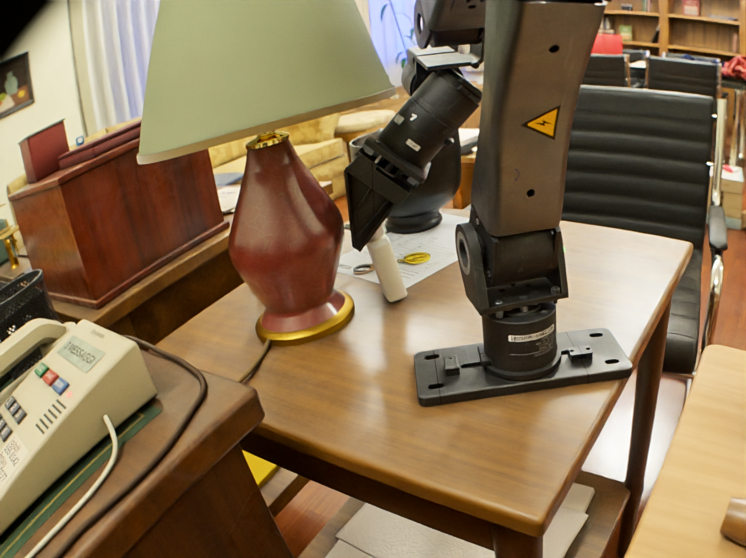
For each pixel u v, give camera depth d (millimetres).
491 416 469
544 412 471
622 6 4529
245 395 374
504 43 275
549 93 318
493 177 369
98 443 338
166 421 354
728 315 1943
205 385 379
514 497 400
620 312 595
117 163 534
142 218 605
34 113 2107
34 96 2031
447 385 487
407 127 494
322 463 526
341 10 375
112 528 282
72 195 488
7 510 263
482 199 398
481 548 920
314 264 531
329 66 379
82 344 353
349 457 441
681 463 362
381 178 505
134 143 541
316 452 459
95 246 549
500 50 282
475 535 482
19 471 270
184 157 632
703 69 2874
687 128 1152
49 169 541
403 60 4741
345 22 382
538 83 308
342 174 3245
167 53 326
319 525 1268
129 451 330
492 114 329
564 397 485
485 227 411
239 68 339
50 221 523
